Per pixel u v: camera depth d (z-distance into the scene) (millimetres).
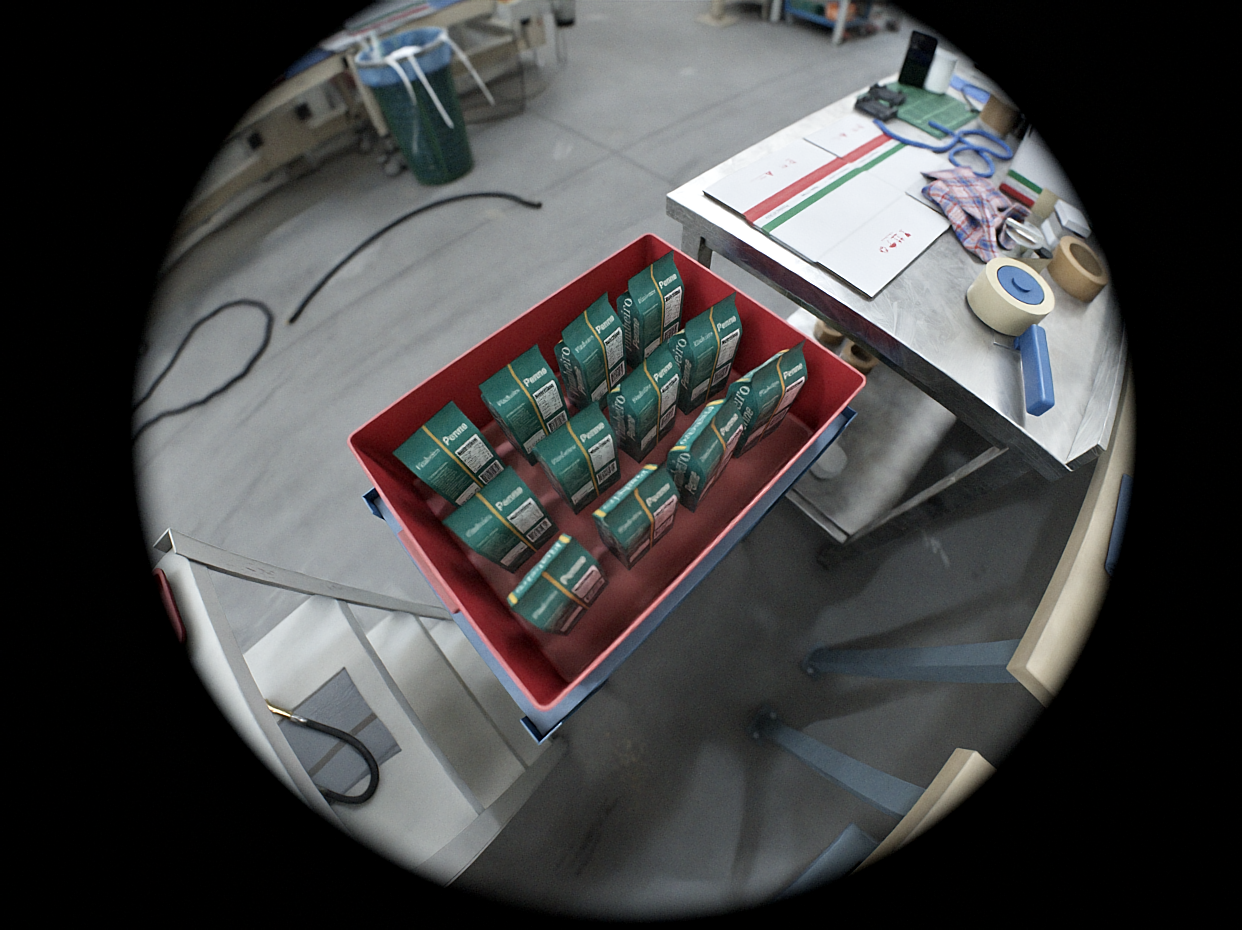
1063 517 1261
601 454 495
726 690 1088
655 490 427
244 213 2171
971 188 666
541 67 2830
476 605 430
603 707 1076
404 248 1917
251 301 1778
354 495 1360
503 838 927
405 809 494
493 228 1957
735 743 1027
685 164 2167
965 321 564
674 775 997
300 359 1632
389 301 1760
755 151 760
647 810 960
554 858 906
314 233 2015
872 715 1041
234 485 1380
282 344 1674
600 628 513
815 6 2998
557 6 2092
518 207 2026
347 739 523
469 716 768
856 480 1162
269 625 1164
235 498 1357
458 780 527
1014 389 511
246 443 1458
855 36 3222
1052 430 483
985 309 546
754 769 997
